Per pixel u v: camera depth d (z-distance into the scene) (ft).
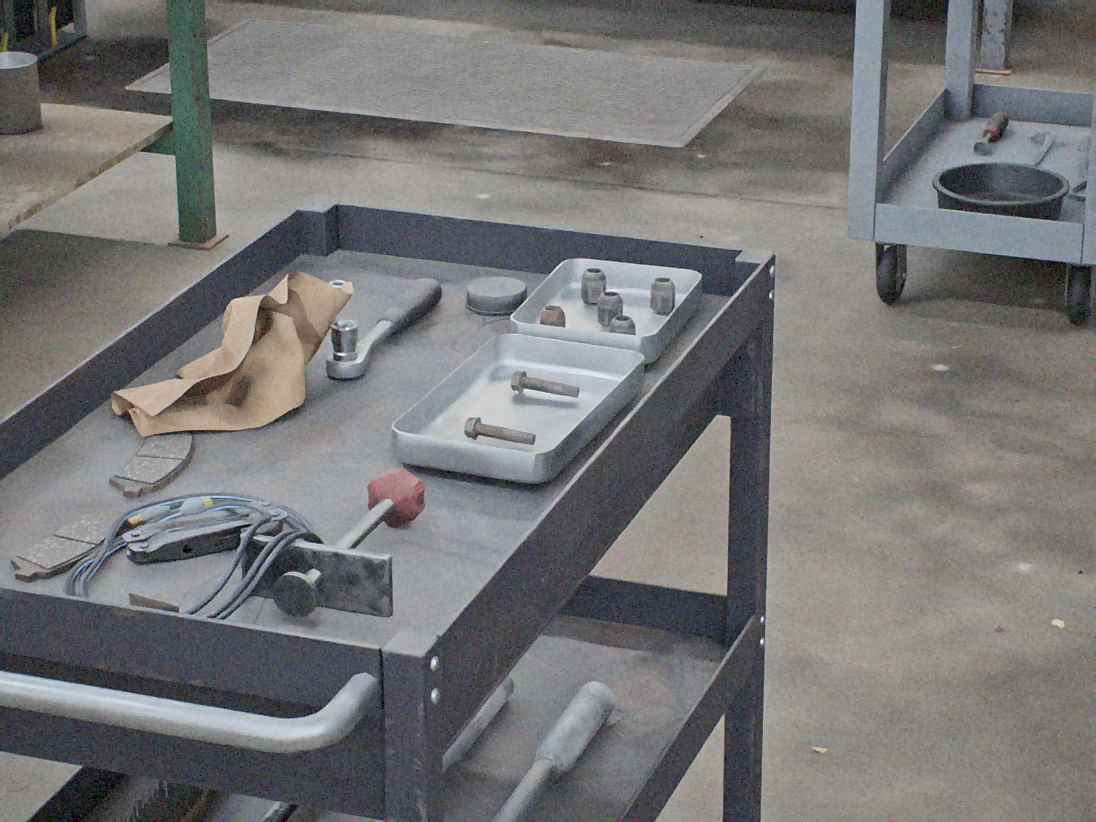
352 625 6.439
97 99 19.468
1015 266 16.388
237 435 7.427
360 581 6.460
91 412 7.564
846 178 17.863
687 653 8.690
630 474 7.202
